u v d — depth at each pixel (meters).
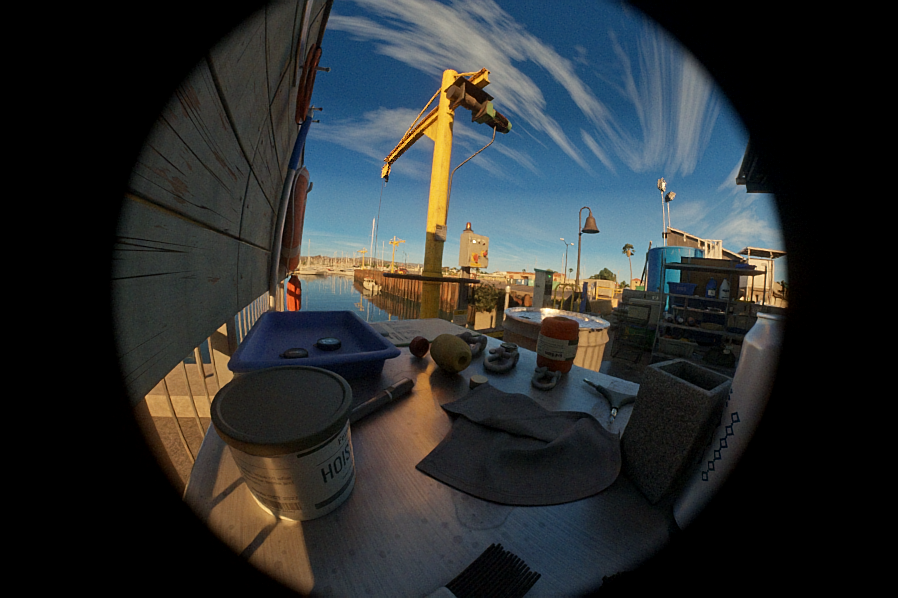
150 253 0.080
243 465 0.074
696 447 0.082
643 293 4.807
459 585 0.054
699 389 0.088
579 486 0.129
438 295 1.635
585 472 0.144
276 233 0.652
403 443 0.192
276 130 0.405
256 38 0.118
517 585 0.052
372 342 0.405
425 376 0.355
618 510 0.095
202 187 0.149
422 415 0.245
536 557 0.074
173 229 0.109
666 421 0.107
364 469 0.149
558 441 0.170
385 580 0.059
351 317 0.559
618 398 0.252
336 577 0.054
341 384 0.152
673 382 0.110
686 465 0.083
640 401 0.139
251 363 0.204
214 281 0.215
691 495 0.061
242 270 0.352
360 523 0.097
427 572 0.068
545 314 1.369
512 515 0.112
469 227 2.318
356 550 0.075
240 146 0.230
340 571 0.058
